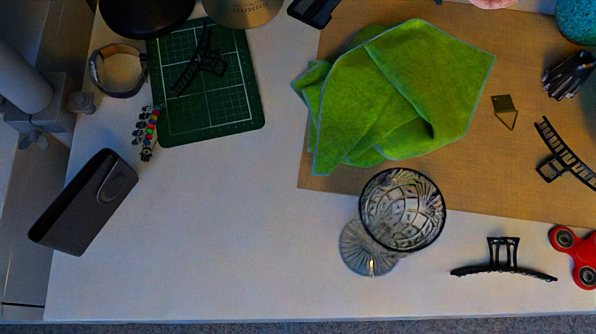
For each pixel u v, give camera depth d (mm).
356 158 511
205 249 486
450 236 491
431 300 468
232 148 528
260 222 497
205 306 466
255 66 568
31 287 554
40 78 485
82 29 702
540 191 505
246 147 529
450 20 588
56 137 572
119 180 465
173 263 481
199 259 483
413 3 598
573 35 547
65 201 429
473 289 471
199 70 558
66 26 651
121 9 562
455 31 582
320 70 551
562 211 497
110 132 536
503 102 544
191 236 491
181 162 522
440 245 488
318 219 498
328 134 515
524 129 533
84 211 445
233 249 487
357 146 510
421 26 573
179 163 522
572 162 509
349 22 587
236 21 561
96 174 431
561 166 516
